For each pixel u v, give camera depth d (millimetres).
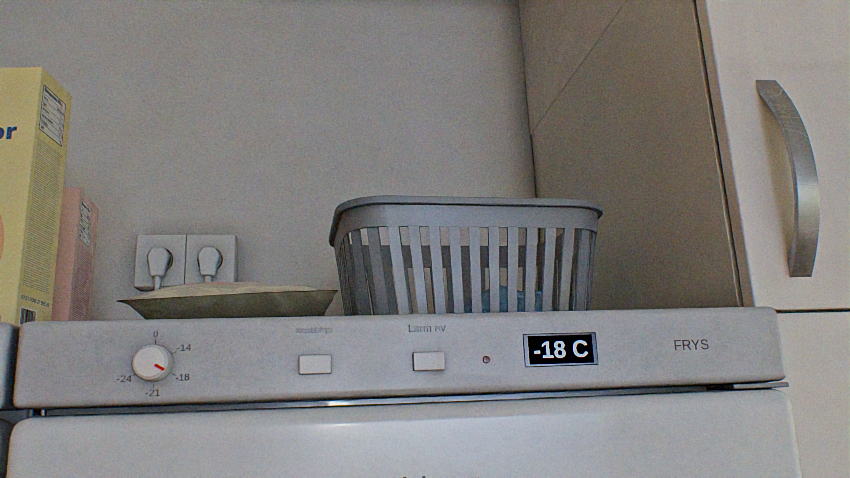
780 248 645
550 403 536
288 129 1251
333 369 523
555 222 745
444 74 1320
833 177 672
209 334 518
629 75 880
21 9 1241
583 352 551
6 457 493
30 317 688
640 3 847
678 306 760
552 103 1180
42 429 482
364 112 1279
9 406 502
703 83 707
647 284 834
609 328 560
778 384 569
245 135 1238
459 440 517
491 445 519
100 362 502
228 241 1144
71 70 1225
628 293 886
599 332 558
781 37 706
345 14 1324
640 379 553
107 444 484
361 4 1334
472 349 541
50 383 494
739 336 573
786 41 706
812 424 606
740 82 686
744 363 568
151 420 494
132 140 1208
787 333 625
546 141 1212
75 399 494
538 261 934
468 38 1346
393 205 714
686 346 565
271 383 515
